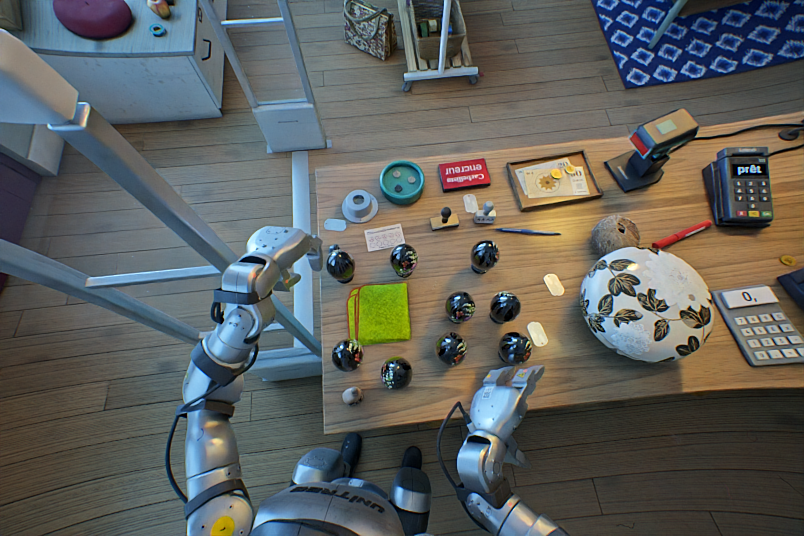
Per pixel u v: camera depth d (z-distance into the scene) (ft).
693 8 7.370
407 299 2.863
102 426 5.386
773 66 7.696
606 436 5.328
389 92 7.579
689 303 2.403
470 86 7.632
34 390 5.573
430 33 7.587
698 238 3.069
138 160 1.478
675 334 2.348
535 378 2.263
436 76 7.339
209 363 1.893
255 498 5.058
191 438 1.924
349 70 7.782
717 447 5.301
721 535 4.986
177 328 3.208
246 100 7.493
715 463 5.235
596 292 2.498
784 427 5.416
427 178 3.279
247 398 5.504
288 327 3.438
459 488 1.992
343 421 2.576
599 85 7.631
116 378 5.610
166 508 5.033
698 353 2.744
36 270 2.055
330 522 1.809
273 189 6.770
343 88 7.613
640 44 7.984
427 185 3.254
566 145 3.399
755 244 3.049
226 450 1.928
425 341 2.768
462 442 5.297
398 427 5.363
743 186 3.030
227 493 1.846
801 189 3.220
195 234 1.874
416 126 7.284
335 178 3.278
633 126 7.261
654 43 7.827
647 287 2.437
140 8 6.434
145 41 6.189
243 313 1.835
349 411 2.598
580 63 7.840
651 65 7.779
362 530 1.808
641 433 5.345
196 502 1.798
